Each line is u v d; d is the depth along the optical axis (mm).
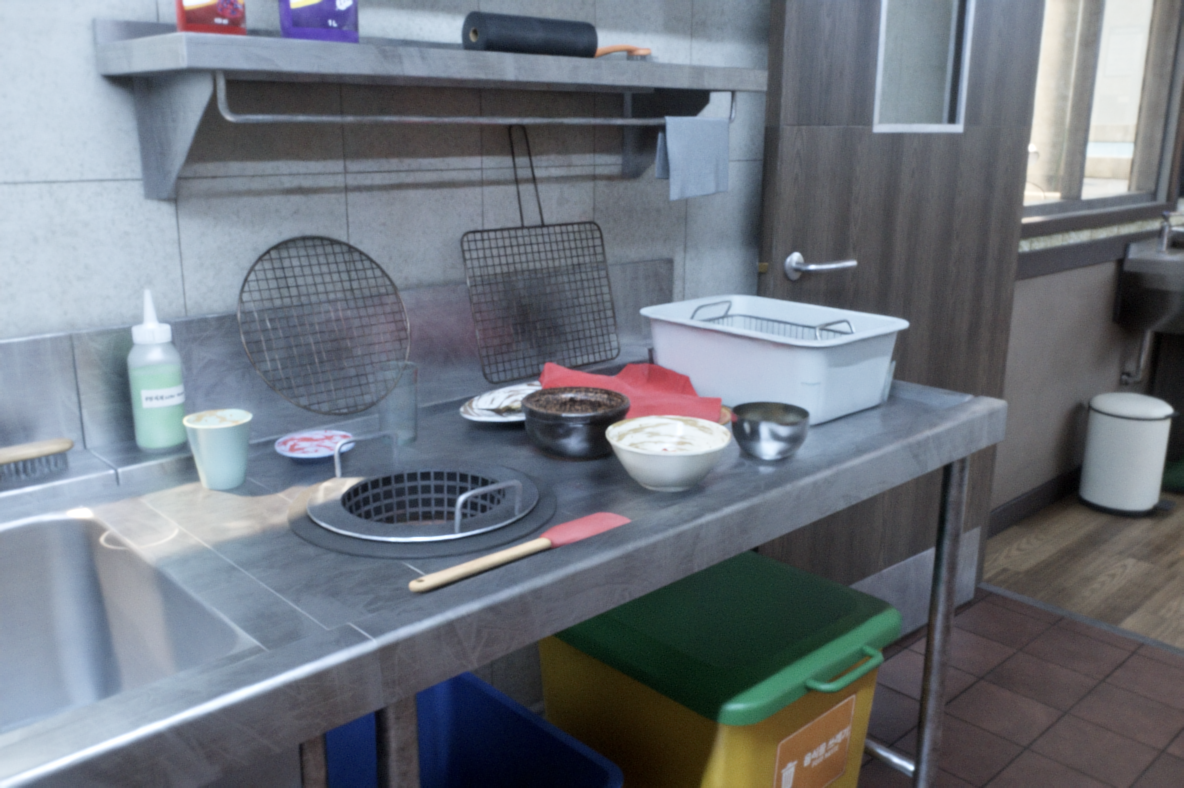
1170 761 2130
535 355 1687
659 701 1450
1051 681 2435
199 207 1362
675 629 1506
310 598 940
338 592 953
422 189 1594
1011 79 2432
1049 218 3136
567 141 1777
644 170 1863
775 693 1368
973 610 2789
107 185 1278
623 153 1869
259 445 1346
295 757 805
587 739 1601
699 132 1650
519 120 1403
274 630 881
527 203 1742
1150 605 2825
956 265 2436
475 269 1693
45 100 1214
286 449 1324
